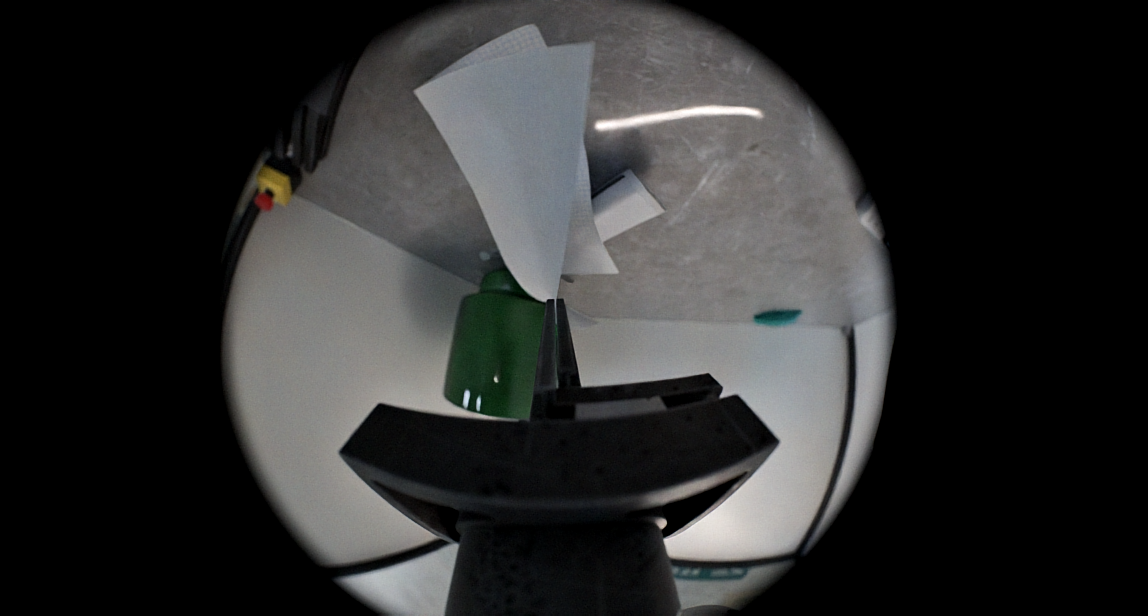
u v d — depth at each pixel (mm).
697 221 206
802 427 305
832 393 257
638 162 153
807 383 336
